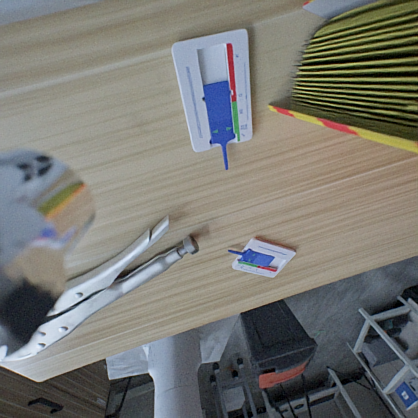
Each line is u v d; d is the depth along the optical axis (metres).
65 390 0.868
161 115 0.133
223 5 0.111
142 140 0.139
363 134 0.077
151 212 0.171
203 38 0.112
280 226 0.209
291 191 0.188
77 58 0.111
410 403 2.009
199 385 2.433
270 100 0.141
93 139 0.133
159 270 0.185
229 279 0.240
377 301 2.151
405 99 0.079
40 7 0.084
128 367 0.686
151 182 0.157
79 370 0.965
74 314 0.194
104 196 0.155
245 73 0.125
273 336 1.347
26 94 0.115
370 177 0.198
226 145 0.153
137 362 0.680
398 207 0.230
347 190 0.201
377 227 0.242
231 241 0.207
